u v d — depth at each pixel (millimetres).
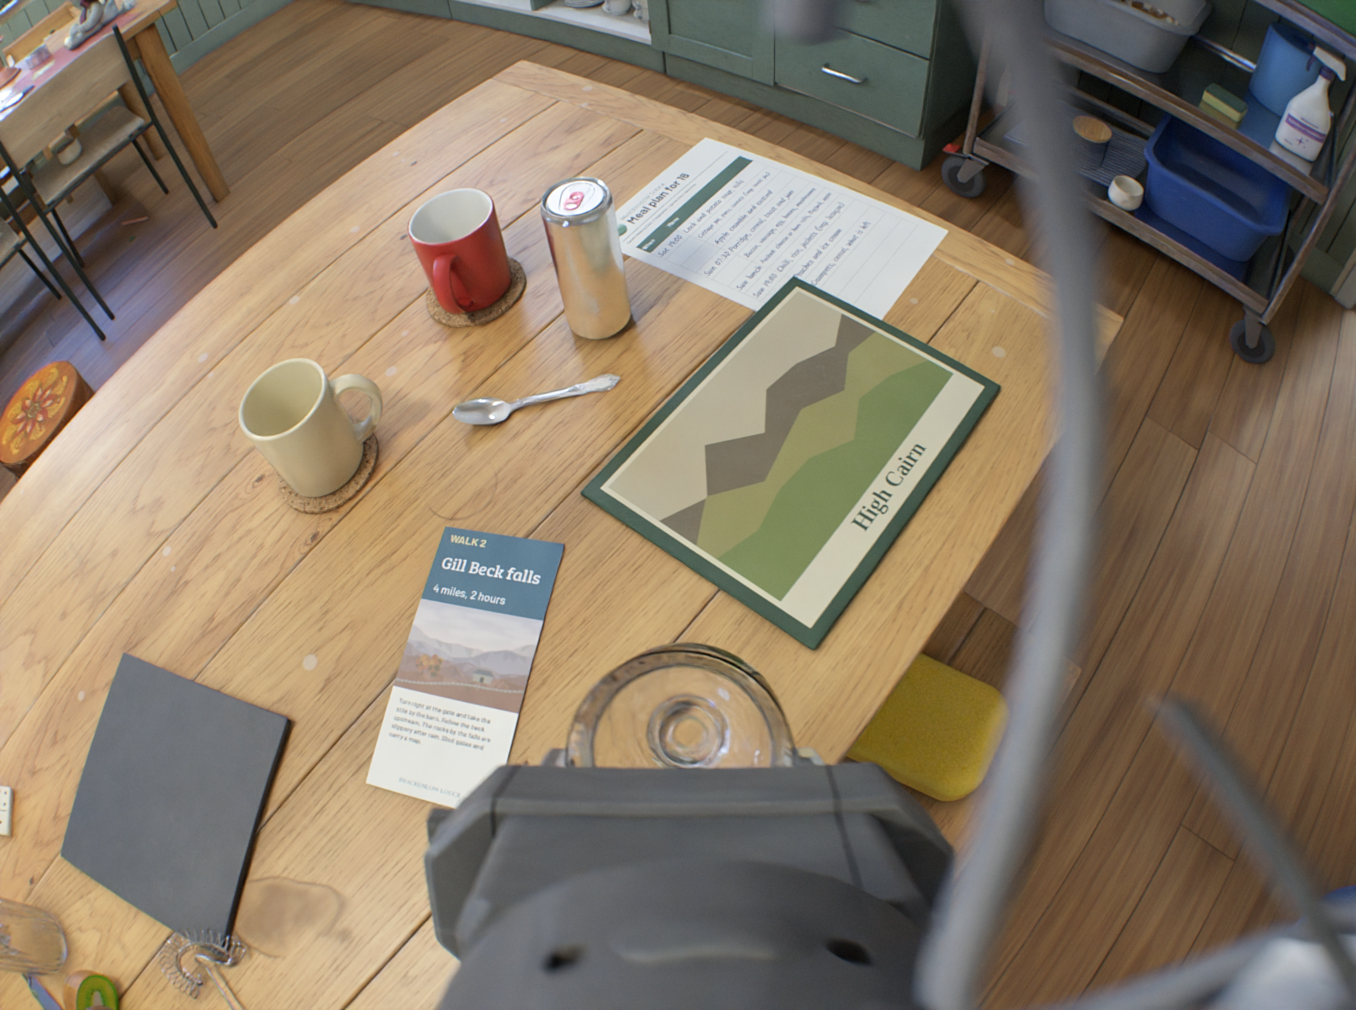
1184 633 1330
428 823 181
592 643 577
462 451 663
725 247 764
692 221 786
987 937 55
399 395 697
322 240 819
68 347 1896
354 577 611
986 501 617
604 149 858
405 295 760
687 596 591
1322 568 1367
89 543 641
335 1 2935
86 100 1463
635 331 716
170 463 680
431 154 883
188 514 651
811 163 828
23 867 482
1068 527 63
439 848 165
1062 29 1398
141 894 473
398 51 2526
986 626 893
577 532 621
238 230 2051
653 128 875
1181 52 1410
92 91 1460
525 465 652
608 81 2259
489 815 164
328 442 600
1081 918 1107
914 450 635
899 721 808
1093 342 59
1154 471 1499
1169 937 1067
